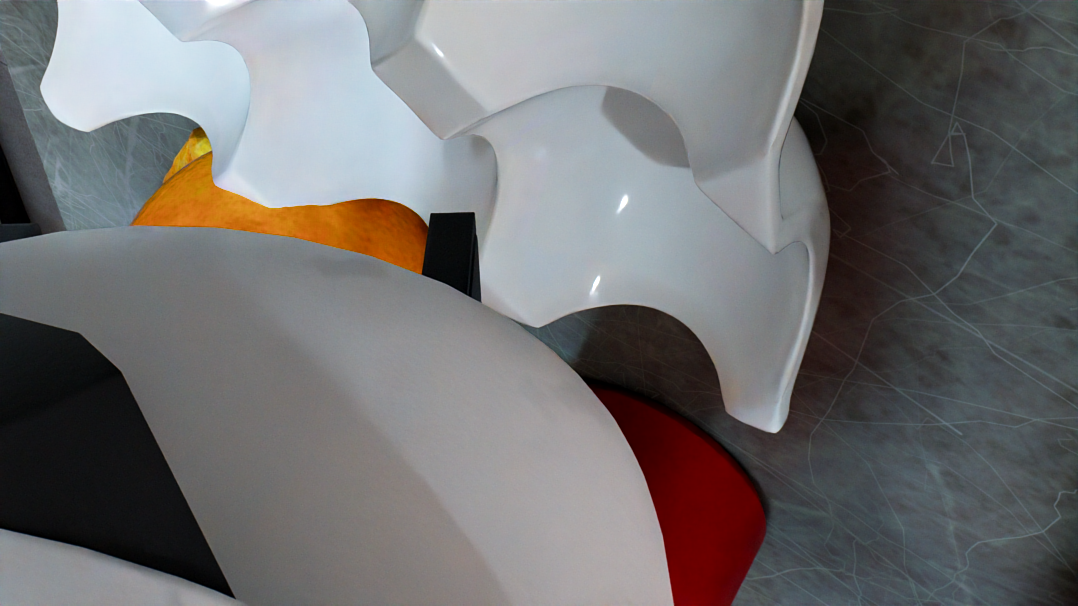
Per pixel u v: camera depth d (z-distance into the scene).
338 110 0.271
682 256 0.241
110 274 0.097
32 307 0.093
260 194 0.268
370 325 0.095
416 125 0.270
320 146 0.270
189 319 0.091
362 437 0.084
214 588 0.057
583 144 0.241
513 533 0.083
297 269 0.100
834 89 0.220
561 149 0.240
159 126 0.367
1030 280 0.223
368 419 0.086
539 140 0.237
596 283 0.243
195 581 0.057
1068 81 0.194
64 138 0.408
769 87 0.184
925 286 0.238
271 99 0.268
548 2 0.209
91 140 0.398
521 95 0.207
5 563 0.054
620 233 0.244
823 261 0.213
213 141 0.286
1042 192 0.210
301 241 0.106
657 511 0.296
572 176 0.243
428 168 0.266
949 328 0.241
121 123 0.379
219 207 0.271
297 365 0.089
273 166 0.268
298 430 0.083
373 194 0.269
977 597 0.291
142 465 0.059
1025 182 0.210
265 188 0.268
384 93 0.272
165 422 0.082
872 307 0.250
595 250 0.244
